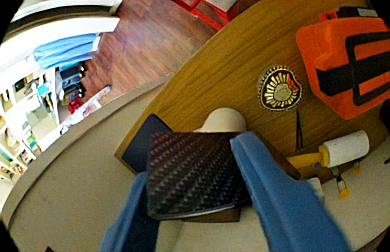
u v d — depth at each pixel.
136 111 0.649
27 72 0.363
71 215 0.227
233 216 0.321
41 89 0.797
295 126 0.190
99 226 0.281
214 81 0.196
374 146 0.112
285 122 0.193
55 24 0.313
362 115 0.114
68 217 0.214
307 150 0.204
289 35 0.120
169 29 0.894
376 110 0.084
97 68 1.323
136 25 0.917
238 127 0.167
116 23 0.916
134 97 0.661
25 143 0.892
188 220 0.441
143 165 0.397
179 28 0.872
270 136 0.217
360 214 0.076
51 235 0.120
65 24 0.405
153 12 0.818
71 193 0.267
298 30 0.105
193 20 0.808
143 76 1.222
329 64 0.065
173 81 0.215
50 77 0.796
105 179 0.391
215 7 0.151
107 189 0.378
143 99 0.722
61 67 1.071
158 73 1.161
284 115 0.188
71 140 0.335
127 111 0.605
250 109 0.203
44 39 0.310
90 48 1.000
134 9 0.815
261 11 0.115
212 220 0.370
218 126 0.161
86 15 0.565
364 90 0.052
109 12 0.770
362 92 0.054
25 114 0.883
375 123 0.095
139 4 0.778
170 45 0.977
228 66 0.176
